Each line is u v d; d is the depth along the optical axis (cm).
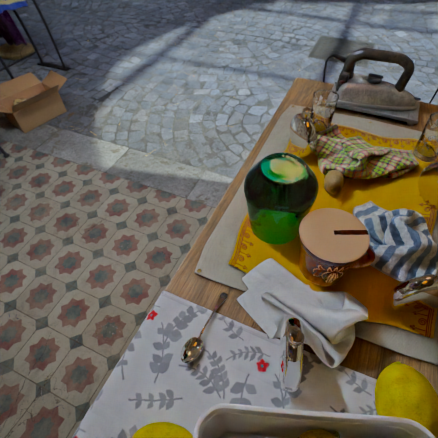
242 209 67.9
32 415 118.5
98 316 142.1
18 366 129.3
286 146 80.2
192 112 241.7
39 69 294.6
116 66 292.8
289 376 40.4
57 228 174.2
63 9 393.9
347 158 72.1
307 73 274.9
